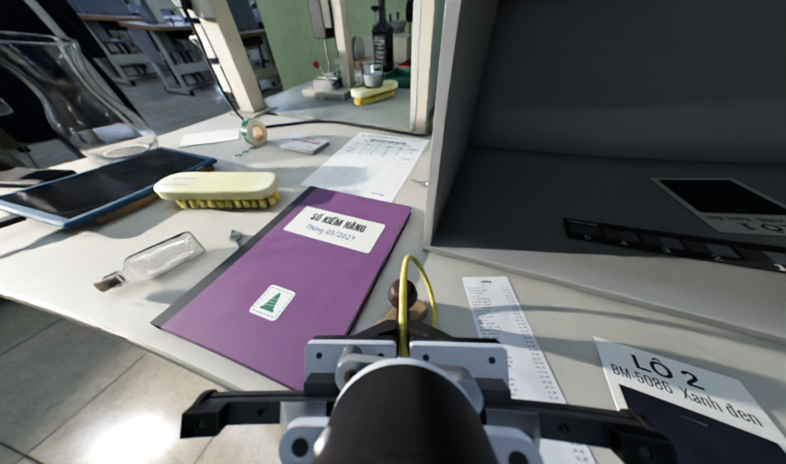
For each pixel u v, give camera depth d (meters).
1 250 0.414
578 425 0.100
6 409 1.022
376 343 0.116
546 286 0.321
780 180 0.438
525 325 0.284
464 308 0.302
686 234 0.363
